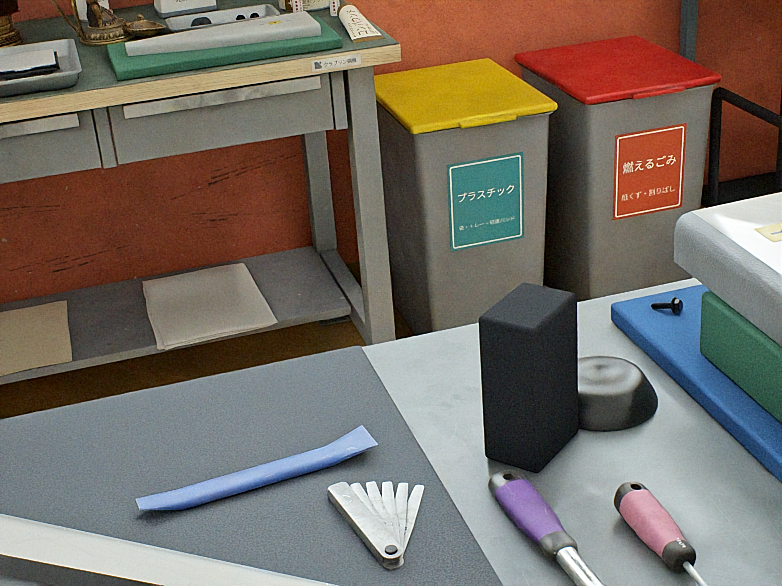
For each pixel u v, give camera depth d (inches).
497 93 101.19
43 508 35.84
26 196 106.63
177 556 24.49
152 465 37.47
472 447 38.43
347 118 89.23
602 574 32.48
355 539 33.38
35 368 96.10
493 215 101.23
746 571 32.16
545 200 102.26
